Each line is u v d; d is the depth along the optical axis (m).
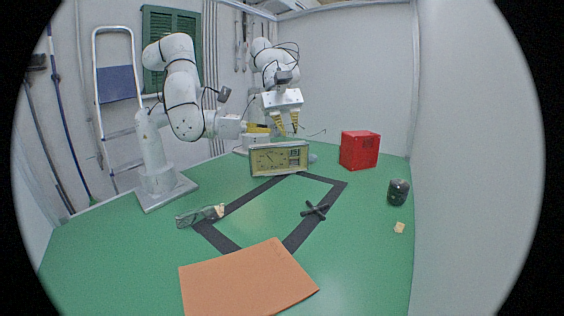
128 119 0.994
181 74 0.327
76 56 0.562
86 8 0.497
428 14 0.302
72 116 0.641
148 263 0.259
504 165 0.074
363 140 0.610
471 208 0.114
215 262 0.278
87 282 0.174
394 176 0.585
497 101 0.085
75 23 0.470
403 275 0.223
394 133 0.768
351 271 0.258
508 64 0.065
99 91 0.699
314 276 0.259
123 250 0.274
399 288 0.202
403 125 0.726
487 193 0.092
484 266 0.068
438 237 0.178
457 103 0.186
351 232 0.353
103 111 0.819
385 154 0.816
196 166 0.749
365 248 0.304
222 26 1.428
